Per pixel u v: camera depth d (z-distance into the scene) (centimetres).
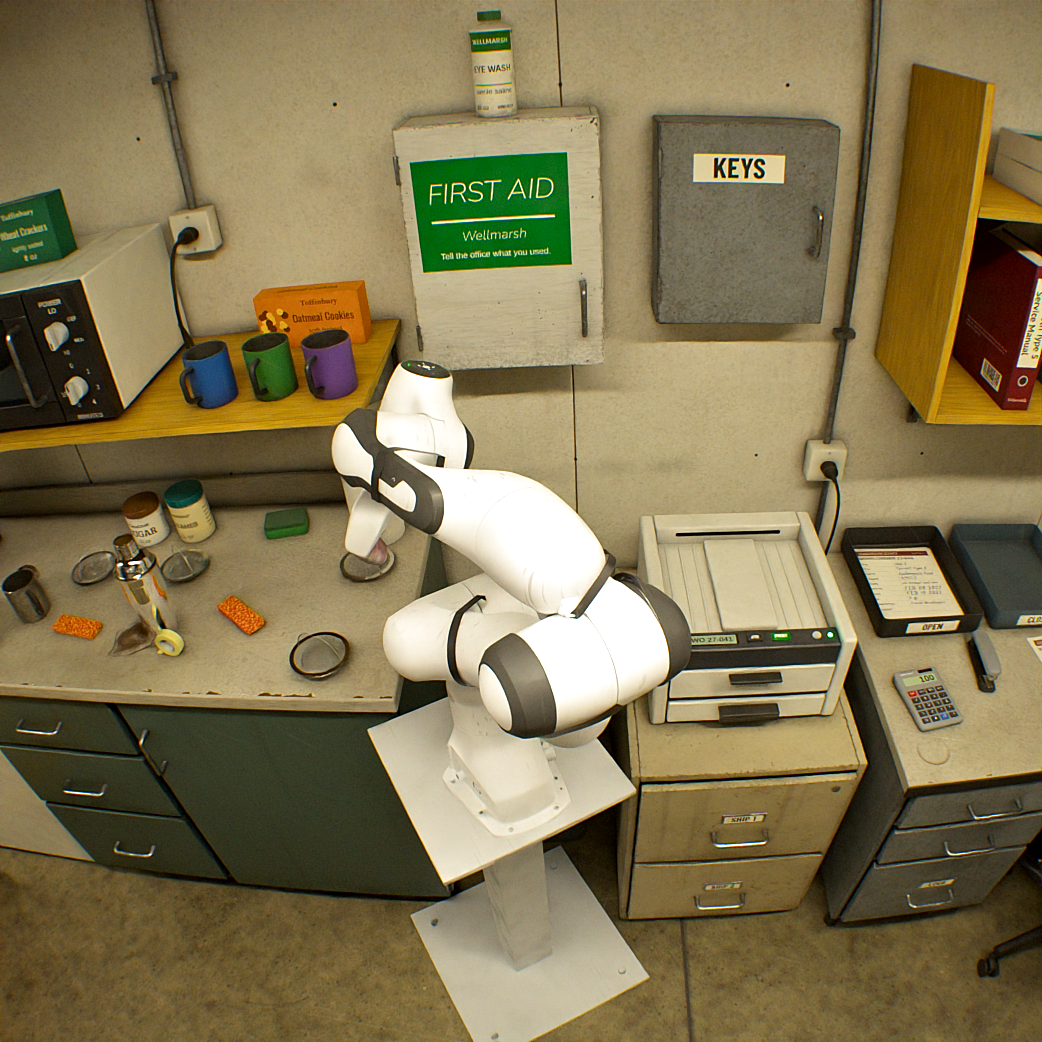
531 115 117.0
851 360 153.3
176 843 175.7
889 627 154.7
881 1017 154.7
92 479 180.2
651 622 73.7
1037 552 172.9
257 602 152.9
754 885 167.8
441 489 81.3
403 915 188.9
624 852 163.4
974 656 149.1
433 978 174.5
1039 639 151.4
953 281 113.3
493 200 123.2
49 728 148.1
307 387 130.0
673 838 153.4
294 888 195.7
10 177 131.6
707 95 122.4
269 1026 164.0
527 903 152.7
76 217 138.0
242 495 178.9
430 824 117.1
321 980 174.3
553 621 73.3
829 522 180.1
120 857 185.1
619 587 75.5
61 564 167.3
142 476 179.2
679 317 139.8
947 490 172.5
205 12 114.0
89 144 128.5
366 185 135.4
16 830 190.5
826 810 146.5
